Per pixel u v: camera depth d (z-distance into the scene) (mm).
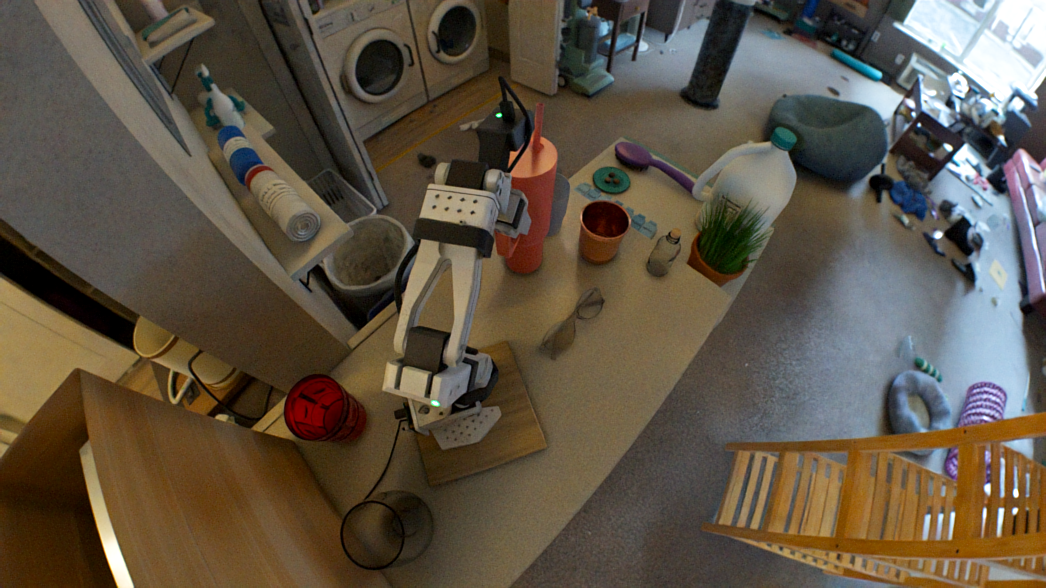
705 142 2140
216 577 182
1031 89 1647
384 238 1444
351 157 1600
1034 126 1788
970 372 1288
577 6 1992
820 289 1590
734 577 1032
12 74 93
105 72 184
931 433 436
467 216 259
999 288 1529
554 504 430
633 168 851
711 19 1872
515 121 319
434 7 1918
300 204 542
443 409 407
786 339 1471
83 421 205
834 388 1342
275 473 365
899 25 2544
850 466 613
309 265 561
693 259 653
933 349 1380
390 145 2192
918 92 2007
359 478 449
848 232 1769
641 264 602
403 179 2027
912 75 2621
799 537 657
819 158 1818
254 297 346
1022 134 1835
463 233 256
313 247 568
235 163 610
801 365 1407
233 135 658
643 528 1150
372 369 526
